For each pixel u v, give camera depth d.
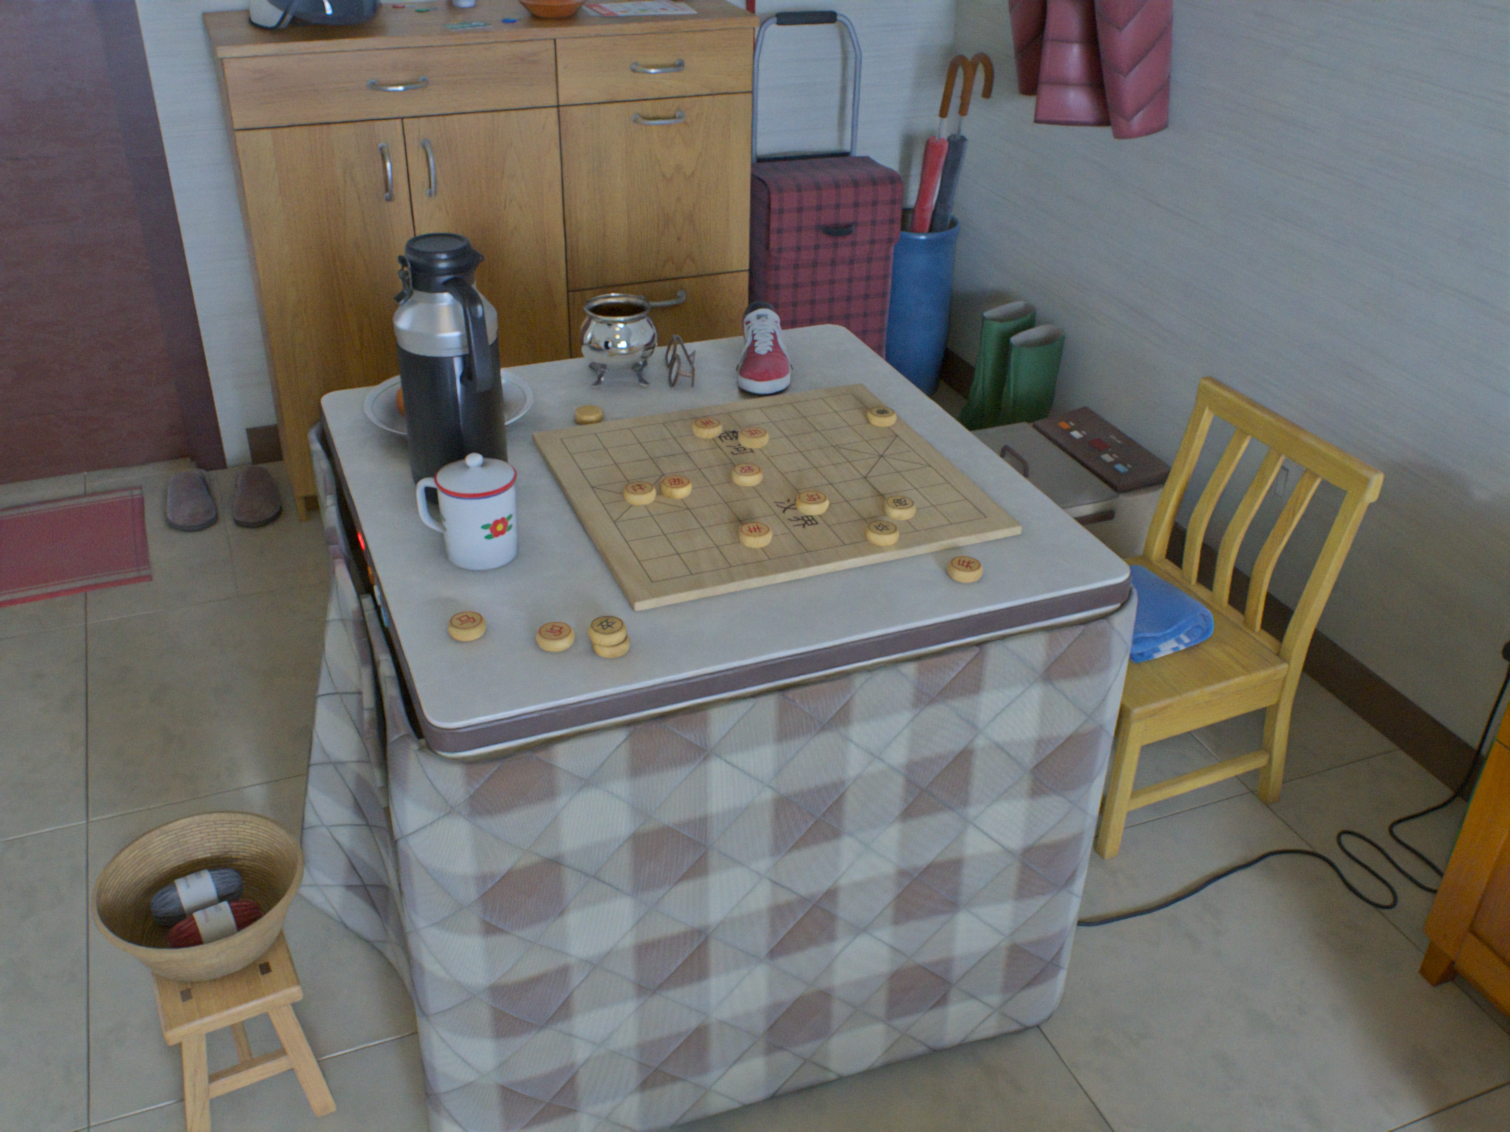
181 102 2.859
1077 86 2.754
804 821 1.538
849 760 1.517
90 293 3.044
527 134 2.812
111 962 1.994
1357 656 2.540
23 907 2.081
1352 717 2.542
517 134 2.804
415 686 1.373
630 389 1.967
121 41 2.756
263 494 3.050
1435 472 2.299
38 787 2.308
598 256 2.997
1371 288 2.354
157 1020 1.909
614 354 1.924
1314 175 2.427
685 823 1.469
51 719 2.460
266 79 2.581
